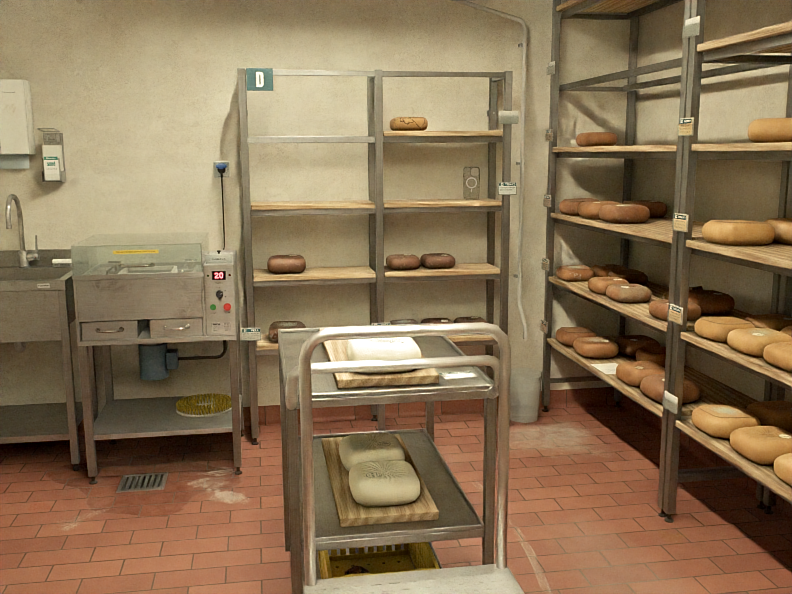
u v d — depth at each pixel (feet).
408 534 6.493
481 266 13.770
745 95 11.109
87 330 11.374
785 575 9.083
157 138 13.175
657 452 12.815
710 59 9.244
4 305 11.632
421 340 8.075
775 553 9.580
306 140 12.654
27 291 11.650
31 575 9.182
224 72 13.164
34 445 13.292
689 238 9.745
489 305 14.357
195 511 10.801
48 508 10.920
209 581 9.030
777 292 10.234
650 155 10.726
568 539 9.957
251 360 12.993
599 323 14.985
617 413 14.734
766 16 10.596
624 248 14.545
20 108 12.375
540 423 14.217
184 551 9.715
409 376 6.506
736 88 11.311
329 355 7.181
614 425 14.090
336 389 6.418
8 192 12.953
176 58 13.010
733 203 11.478
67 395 11.983
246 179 12.491
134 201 13.287
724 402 10.796
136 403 13.071
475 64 13.793
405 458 7.912
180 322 11.563
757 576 9.065
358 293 14.156
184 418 12.315
